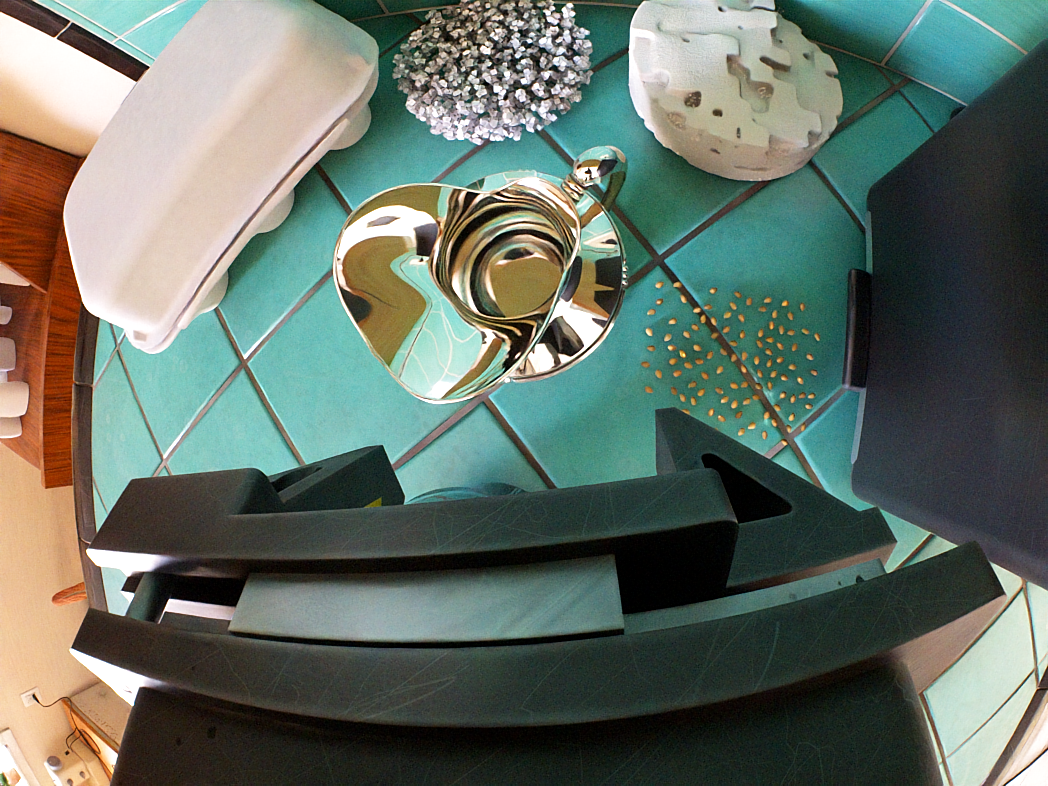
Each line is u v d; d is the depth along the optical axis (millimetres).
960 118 106
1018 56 114
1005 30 104
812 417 228
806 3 179
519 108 230
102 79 263
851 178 217
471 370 150
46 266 416
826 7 175
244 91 164
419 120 255
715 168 220
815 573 62
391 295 159
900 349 169
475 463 255
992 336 105
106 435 308
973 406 115
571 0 233
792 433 230
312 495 73
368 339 159
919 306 153
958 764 201
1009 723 191
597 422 245
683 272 236
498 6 231
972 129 100
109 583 317
